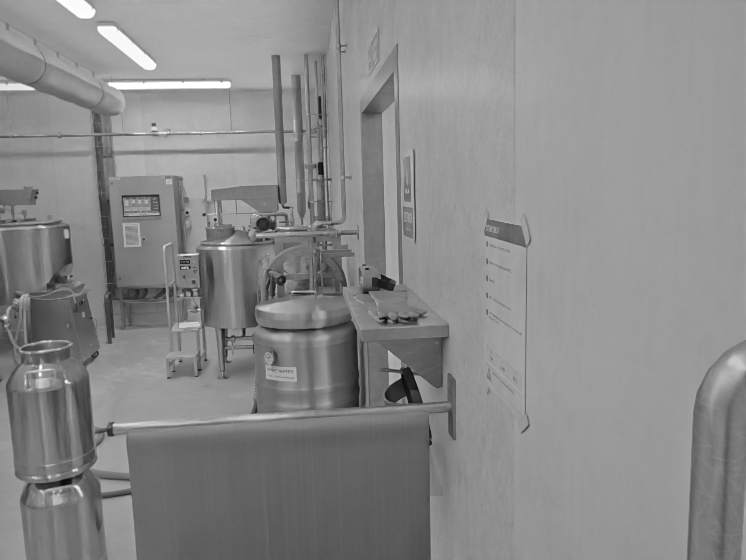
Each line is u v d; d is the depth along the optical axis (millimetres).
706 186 497
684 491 545
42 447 2834
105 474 4123
